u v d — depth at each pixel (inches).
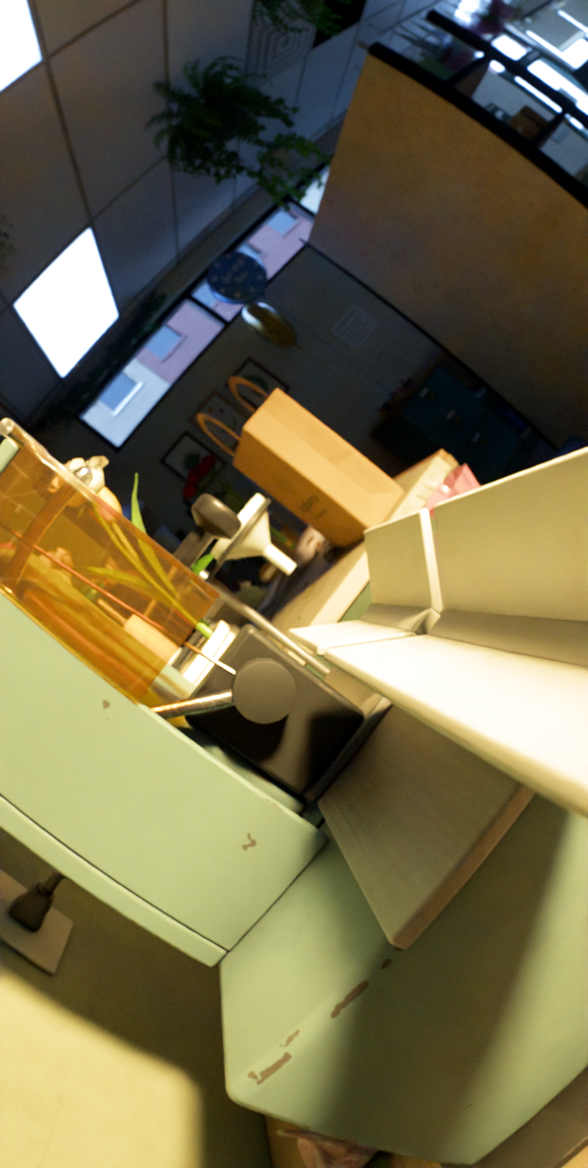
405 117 60.53
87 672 10.37
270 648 12.71
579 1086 7.17
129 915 10.27
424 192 71.58
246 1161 10.86
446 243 78.54
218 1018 17.62
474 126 55.50
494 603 10.02
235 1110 12.99
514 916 7.12
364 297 169.15
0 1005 11.71
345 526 47.66
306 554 66.37
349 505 44.17
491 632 9.67
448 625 11.59
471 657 8.70
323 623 41.98
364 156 71.82
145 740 10.45
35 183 83.46
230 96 84.48
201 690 12.55
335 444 44.42
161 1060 13.63
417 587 13.96
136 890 10.32
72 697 10.32
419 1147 6.86
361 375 168.16
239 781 10.64
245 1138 11.87
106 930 18.75
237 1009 8.52
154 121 87.97
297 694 12.74
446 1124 6.93
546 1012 7.17
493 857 7.10
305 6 79.85
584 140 183.86
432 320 98.84
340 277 168.48
